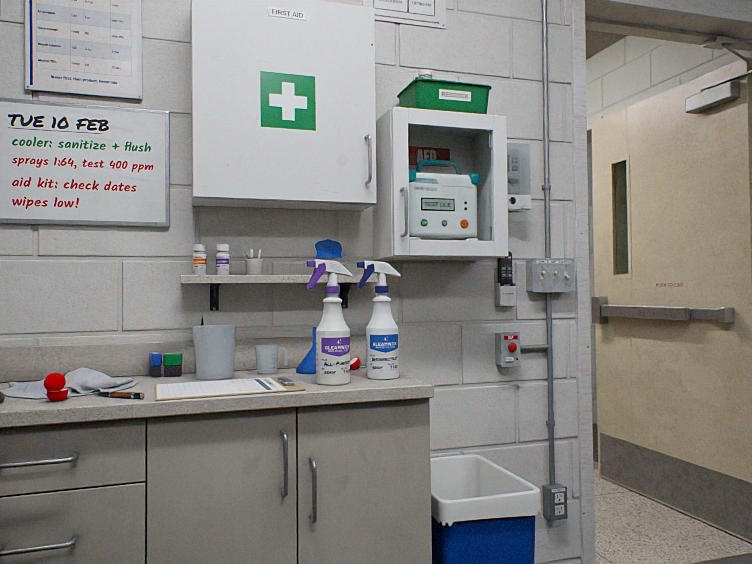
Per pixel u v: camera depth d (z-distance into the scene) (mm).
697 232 2910
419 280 1904
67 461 1174
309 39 1653
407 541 1421
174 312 1681
